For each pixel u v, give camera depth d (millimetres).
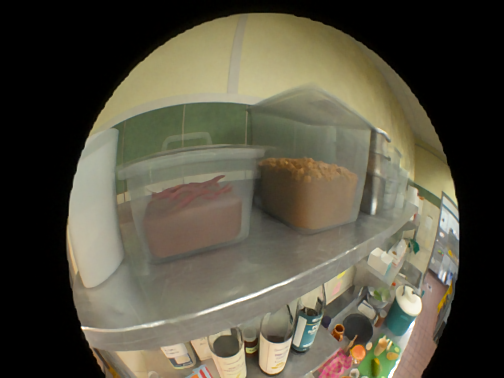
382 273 751
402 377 950
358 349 774
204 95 261
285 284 152
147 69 140
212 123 301
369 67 438
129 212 264
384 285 694
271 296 148
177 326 108
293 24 212
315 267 172
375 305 1114
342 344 910
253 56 260
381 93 565
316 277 177
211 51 207
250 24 183
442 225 2390
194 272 155
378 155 288
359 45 301
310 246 209
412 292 796
